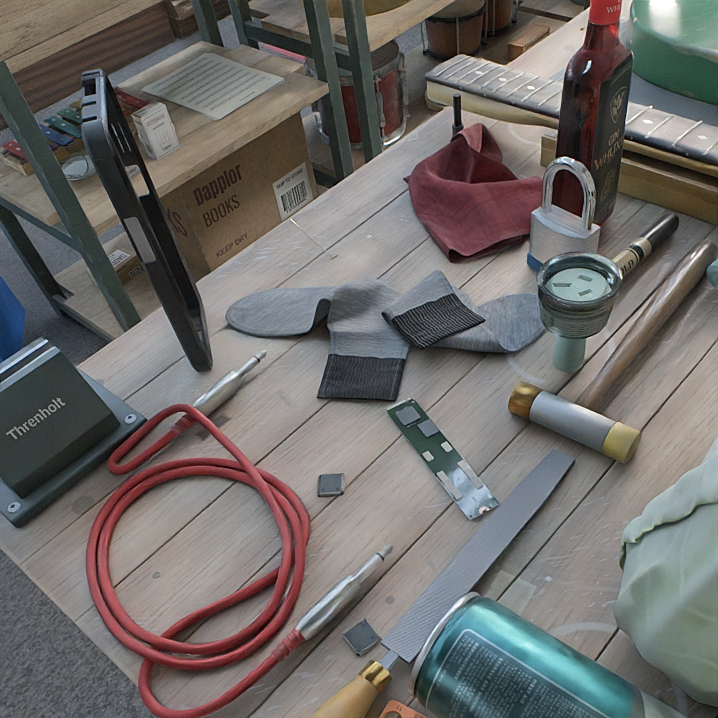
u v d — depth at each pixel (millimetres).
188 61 1861
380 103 2068
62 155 1620
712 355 476
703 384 462
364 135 1938
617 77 463
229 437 472
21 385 429
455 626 308
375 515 426
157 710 361
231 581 408
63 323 1984
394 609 389
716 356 475
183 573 414
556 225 499
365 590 397
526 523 407
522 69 725
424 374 490
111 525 433
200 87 1763
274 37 1913
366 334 508
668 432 442
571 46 744
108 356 529
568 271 438
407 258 565
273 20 1889
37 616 1450
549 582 390
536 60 734
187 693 371
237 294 558
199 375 509
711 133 554
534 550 403
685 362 475
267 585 402
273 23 1878
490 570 398
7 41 1178
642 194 576
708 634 282
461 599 320
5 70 1197
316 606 380
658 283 522
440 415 467
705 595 274
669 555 294
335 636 383
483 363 491
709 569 270
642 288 520
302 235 595
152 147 1560
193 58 1869
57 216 1510
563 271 439
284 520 420
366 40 1748
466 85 627
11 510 439
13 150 1602
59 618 1443
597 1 433
